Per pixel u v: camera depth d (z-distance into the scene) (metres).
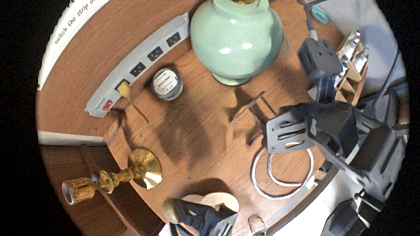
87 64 0.167
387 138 0.054
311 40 0.123
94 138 0.346
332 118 0.109
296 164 0.347
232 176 0.343
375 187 0.053
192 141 0.359
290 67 0.400
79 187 0.105
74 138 0.254
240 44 0.184
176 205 0.183
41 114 0.108
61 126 0.174
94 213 0.181
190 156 0.352
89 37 0.136
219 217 0.130
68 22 0.083
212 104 0.377
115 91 0.245
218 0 0.160
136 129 0.363
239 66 0.215
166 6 0.214
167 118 0.370
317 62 0.116
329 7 0.422
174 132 0.363
